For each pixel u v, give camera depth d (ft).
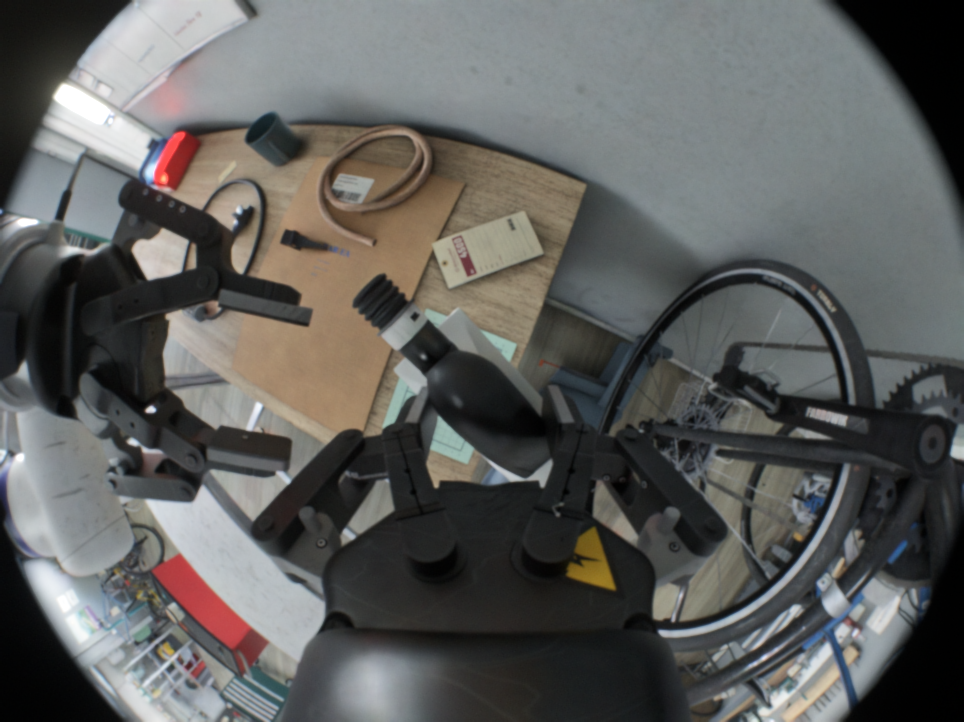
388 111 1.183
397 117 1.230
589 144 1.039
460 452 1.307
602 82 0.667
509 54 0.671
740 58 0.273
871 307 0.580
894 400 0.263
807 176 0.457
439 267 1.296
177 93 0.669
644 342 2.161
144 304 0.174
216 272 0.233
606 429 2.328
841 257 0.587
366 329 1.299
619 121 0.824
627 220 1.499
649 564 0.175
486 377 0.414
